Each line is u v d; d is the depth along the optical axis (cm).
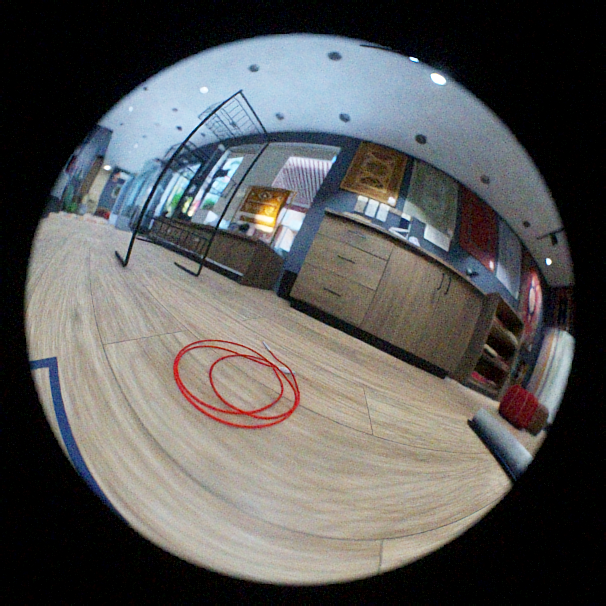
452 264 146.3
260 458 14.0
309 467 14.7
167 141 198.0
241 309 70.5
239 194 218.7
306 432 21.1
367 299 116.2
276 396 27.3
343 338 104.5
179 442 10.7
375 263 113.3
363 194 169.2
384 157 154.8
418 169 143.1
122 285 31.5
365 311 116.9
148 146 190.9
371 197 167.1
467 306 92.6
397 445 21.7
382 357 96.3
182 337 29.9
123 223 156.1
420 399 48.0
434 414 37.7
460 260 142.0
